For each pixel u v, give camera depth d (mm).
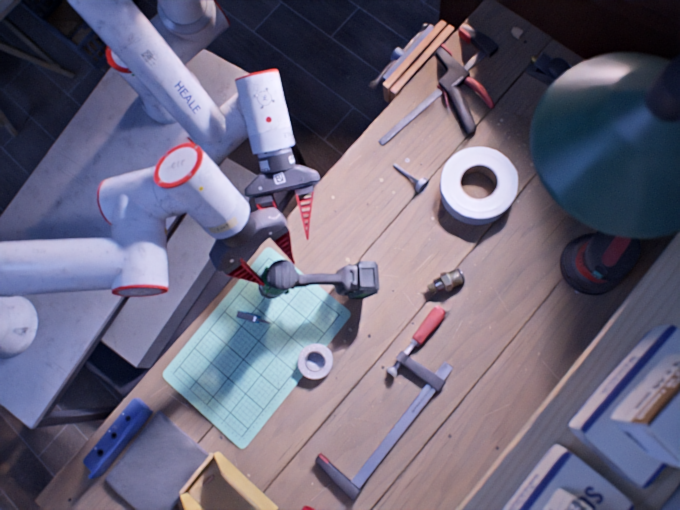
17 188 2262
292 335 1189
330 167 2126
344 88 2194
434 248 1199
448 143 1249
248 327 1204
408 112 1277
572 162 518
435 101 1275
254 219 923
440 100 1274
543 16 1481
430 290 1155
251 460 1144
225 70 1382
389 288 1191
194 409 1181
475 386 1127
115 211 822
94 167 1364
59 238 1331
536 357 1125
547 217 1186
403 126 1260
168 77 954
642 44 1374
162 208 816
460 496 1084
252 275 995
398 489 1099
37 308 1298
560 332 1131
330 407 1150
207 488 1138
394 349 1161
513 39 1288
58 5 2436
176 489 1142
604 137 489
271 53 2267
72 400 2037
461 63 1289
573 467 596
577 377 668
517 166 1219
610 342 672
